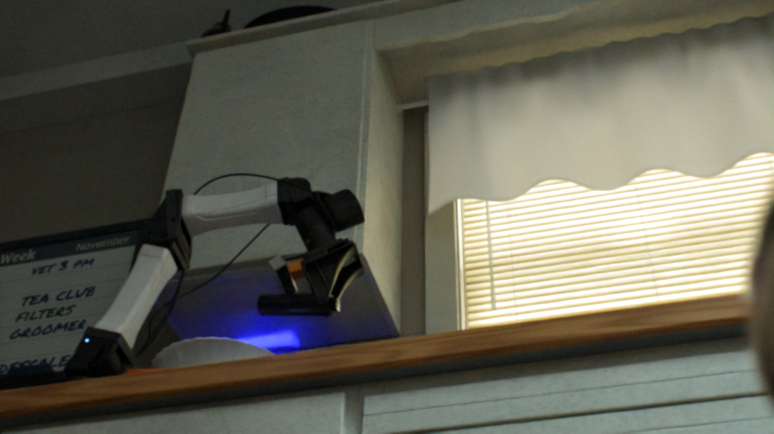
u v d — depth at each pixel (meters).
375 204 2.151
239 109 2.342
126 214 2.696
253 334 2.199
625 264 2.185
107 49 2.976
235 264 2.018
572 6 2.308
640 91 2.343
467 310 2.241
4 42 2.964
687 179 2.296
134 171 2.809
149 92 2.956
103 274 2.549
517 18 2.335
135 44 2.960
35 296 2.559
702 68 2.360
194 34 2.927
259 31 2.515
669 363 1.274
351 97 2.265
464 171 2.319
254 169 2.187
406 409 1.330
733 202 2.217
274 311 1.705
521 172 2.313
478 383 1.328
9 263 2.671
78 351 1.615
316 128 2.225
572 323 1.317
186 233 1.841
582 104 2.415
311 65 2.383
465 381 1.354
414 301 2.244
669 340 1.302
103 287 2.517
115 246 2.607
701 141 2.243
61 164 2.917
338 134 2.192
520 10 2.348
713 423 1.206
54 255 2.645
